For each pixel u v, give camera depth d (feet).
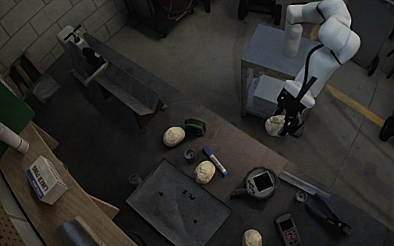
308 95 2.024
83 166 3.368
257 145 3.243
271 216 2.812
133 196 3.106
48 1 5.879
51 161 2.464
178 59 7.690
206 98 6.945
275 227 2.744
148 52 7.978
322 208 2.760
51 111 3.888
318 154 5.865
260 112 6.066
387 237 2.412
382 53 7.045
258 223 2.794
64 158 3.457
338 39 1.715
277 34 4.906
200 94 7.025
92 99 3.884
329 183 5.497
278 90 5.861
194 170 3.188
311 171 5.699
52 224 2.138
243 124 6.475
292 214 2.786
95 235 2.054
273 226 2.753
